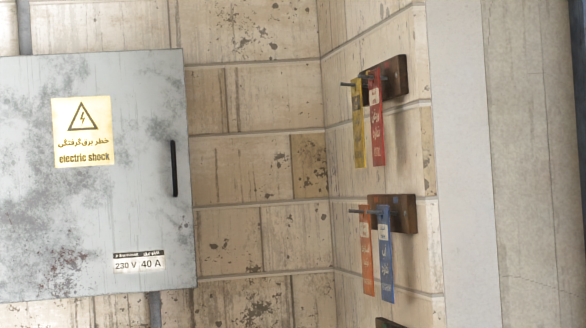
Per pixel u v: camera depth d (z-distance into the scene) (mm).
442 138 1882
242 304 2583
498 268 1892
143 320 2552
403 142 1980
